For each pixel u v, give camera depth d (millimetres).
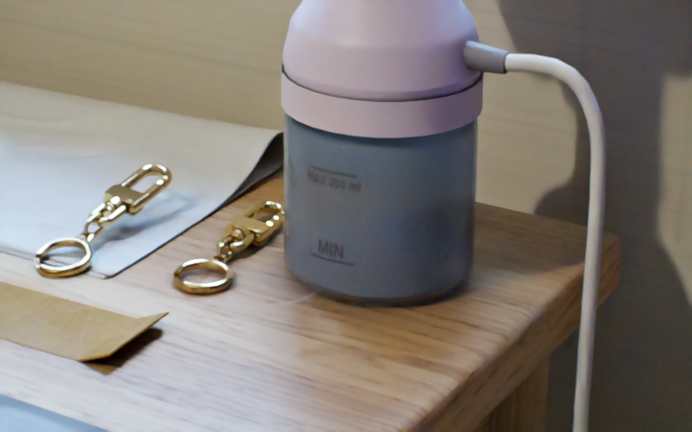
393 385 785
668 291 987
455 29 838
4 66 1185
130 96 1139
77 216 948
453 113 837
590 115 816
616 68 972
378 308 856
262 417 756
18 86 1106
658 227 982
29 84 1178
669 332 993
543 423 971
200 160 1003
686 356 991
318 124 837
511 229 947
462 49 839
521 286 882
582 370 846
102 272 884
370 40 823
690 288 980
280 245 922
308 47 837
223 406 764
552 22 985
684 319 986
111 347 799
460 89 839
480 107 859
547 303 869
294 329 834
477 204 977
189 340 821
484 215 963
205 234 933
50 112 1067
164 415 756
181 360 802
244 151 1002
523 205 1020
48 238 920
